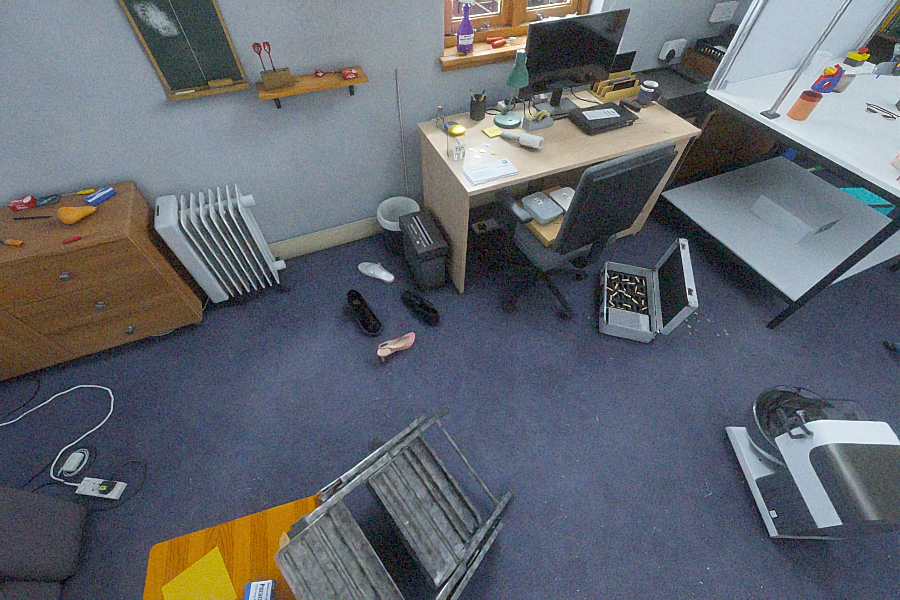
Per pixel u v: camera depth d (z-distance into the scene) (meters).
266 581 1.048
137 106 1.527
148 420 1.742
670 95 2.106
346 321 2.083
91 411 1.766
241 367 1.909
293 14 1.509
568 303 2.167
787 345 2.004
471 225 2.567
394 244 2.330
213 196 1.834
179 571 1.082
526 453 1.662
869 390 1.851
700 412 1.779
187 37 1.425
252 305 2.146
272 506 1.530
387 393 1.828
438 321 2.044
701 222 2.252
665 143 1.390
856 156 1.578
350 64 1.719
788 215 2.139
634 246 2.452
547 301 2.175
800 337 2.035
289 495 1.555
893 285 2.262
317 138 1.905
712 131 2.491
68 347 1.771
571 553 1.439
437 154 1.793
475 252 2.411
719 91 1.936
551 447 1.678
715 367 1.923
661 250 2.431
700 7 2.226
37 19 1.255
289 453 1.656
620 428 1.731
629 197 1.489
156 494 1.555
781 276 1.994
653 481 1.595
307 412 1.769
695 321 2.095
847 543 1.464
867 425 1.269
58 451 1.656
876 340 2.026
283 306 2.143
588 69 1.901
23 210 1.565
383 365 1.920
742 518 1.514
